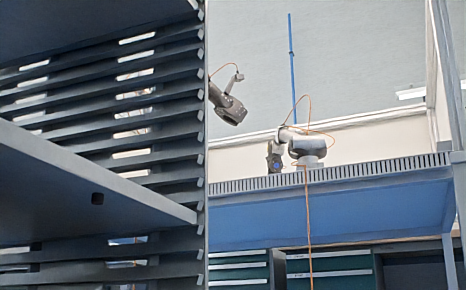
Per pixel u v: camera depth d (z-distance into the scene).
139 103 0.935
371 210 1.746
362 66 3.578
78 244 0.937
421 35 3.459
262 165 2.531
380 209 1.733
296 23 3.891
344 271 2.473
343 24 3.725
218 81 4.047
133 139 0.930
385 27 3.583
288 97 3.754
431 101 2.157
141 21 0.963
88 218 0.753
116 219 0.764
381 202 1.625
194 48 0.906
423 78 3.377
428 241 2.384
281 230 2.113
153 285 0.845
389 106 3.423
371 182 1.294
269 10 4.024
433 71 1.872
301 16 3.889
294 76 3.779
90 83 1.032
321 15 3.820
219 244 2.465
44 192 0.596
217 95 1.871
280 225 1.998
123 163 0.925
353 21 3.698
